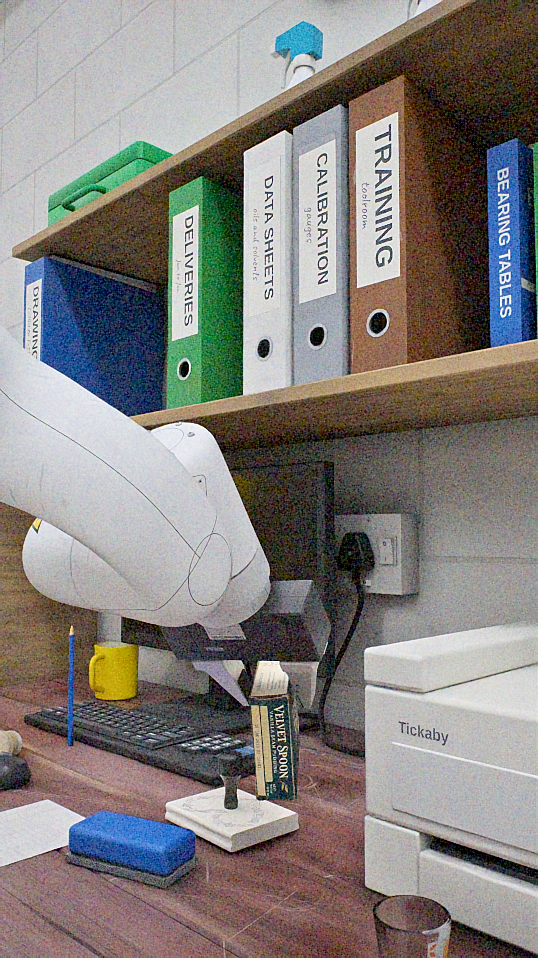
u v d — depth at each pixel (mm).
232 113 1449
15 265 2067
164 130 1604
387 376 789
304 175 901
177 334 1062
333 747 1034
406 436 1131
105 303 1442
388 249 813
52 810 806
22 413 374
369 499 1175
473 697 581
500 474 1021
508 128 968
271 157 937
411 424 1064
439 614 1078
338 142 865
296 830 754
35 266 1361
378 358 816
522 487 997
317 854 698
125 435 397
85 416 388
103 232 1302
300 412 960
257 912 591
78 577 455
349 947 541
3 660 1507
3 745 971
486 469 1036
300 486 1093
